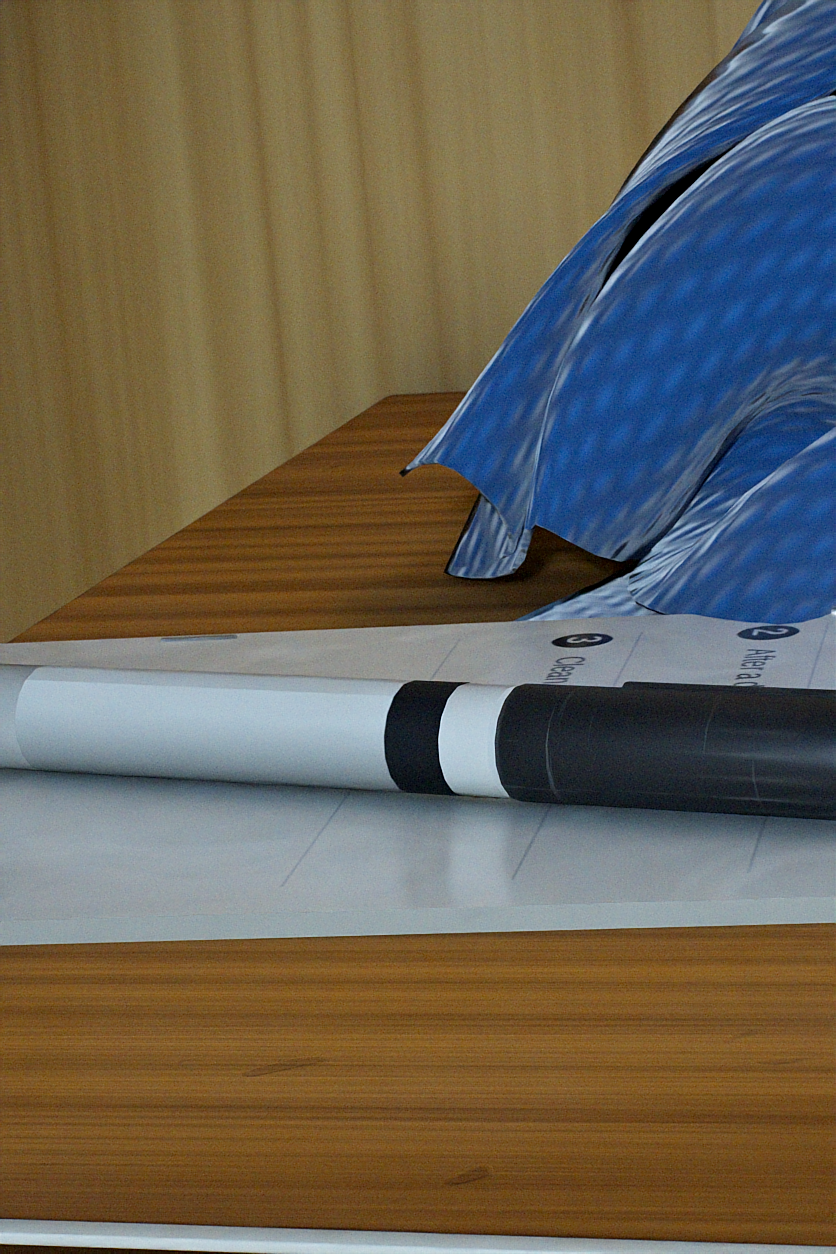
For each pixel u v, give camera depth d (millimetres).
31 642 591
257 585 643
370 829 467
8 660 580
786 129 595
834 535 573
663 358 584
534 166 831
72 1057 399
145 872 457
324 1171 359
